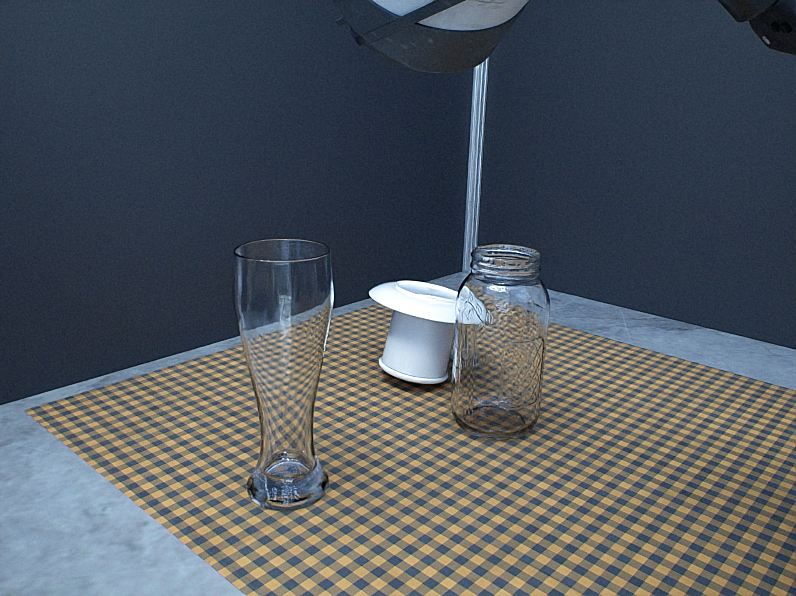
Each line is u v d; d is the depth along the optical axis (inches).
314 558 21.29
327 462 26.64
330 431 28.99
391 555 21.52
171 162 33.97
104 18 30.12
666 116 42.01
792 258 38.93
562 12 45.13
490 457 27.32
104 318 33.19
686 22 40.15
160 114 33.00
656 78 41.95
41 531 22.23
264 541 22.00
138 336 34.74
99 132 31.05
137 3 31.03
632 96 43.16
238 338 39.10
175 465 26.14
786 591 20.45
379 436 28.70
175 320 36.12
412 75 45.22
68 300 31.71
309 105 39.50
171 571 20.60
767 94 38.09
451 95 48.59
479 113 50.19
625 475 26.32
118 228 32.71
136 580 20.20
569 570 21.08
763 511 24.31
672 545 22.36
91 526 22.55
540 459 27.28
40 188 29.73
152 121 32.78
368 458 27.00
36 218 29.88
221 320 38.29
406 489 25.02
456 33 13.03
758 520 23.79
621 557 21.72
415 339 32.05
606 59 43.79
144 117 32.45
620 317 44.50
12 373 30.58
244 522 22.91
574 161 46.72
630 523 23.43
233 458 26.73
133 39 31.25
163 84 32.77
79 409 30.28
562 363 36.78
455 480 25.68
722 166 40.43
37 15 28.16
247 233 38.28
